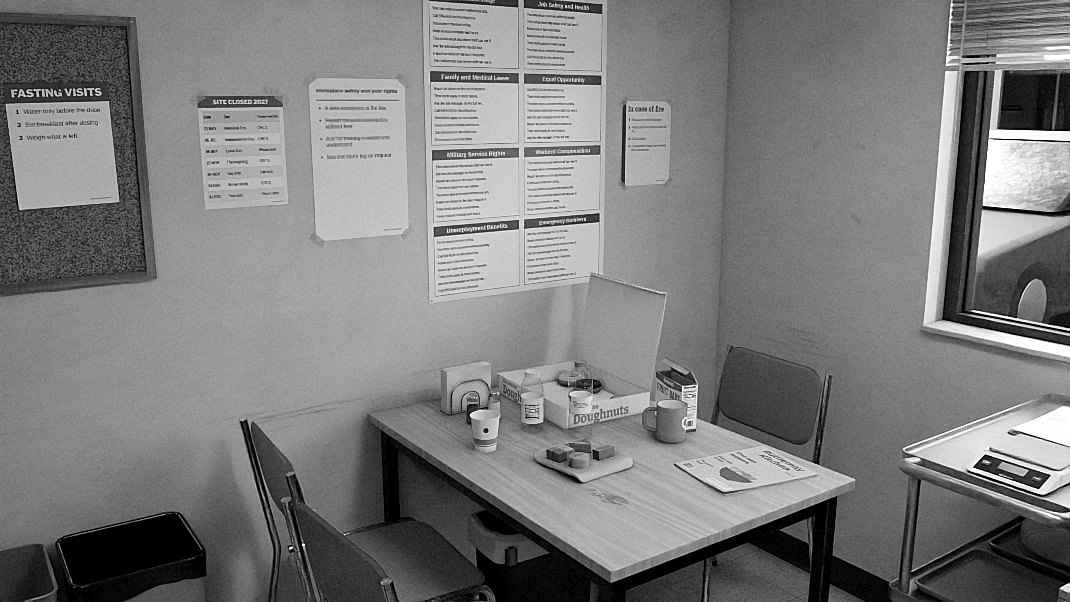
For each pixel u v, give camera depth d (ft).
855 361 9.432
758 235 10.335
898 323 8.950
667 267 10.402
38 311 6.731
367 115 7.977
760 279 10.389
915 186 8.614
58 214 6.670
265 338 7.799
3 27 6.253
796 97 9.654
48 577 6.594
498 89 8.697
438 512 9.159
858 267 9.264
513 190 8.998
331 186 7.901
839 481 6.836
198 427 7.593
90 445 7.112
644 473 7.009
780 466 7.093
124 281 7.009
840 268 9.451
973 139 8.410
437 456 7.358
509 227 9.047
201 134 7.192
